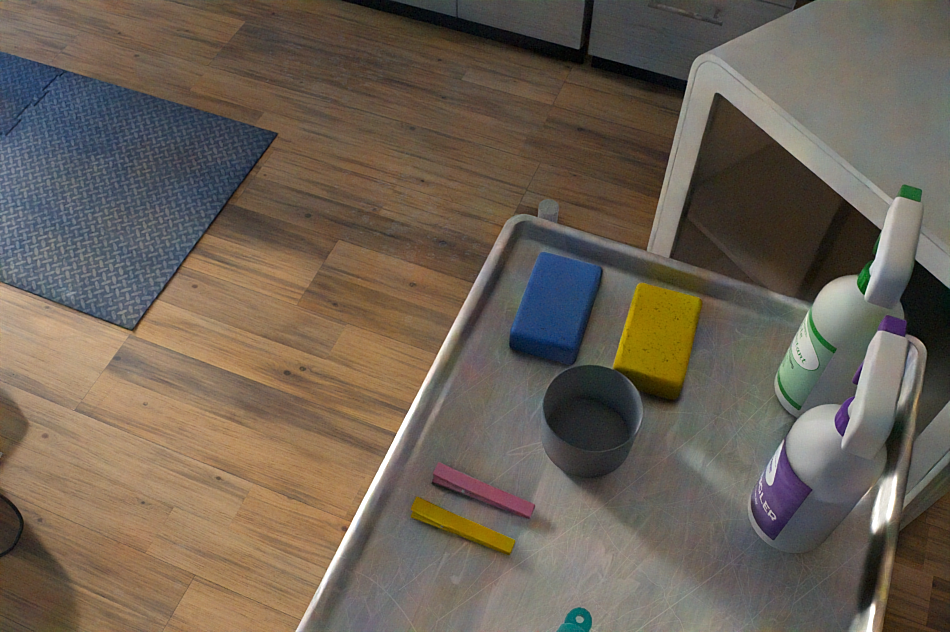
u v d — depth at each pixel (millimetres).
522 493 803
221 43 2398
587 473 799
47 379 1828
